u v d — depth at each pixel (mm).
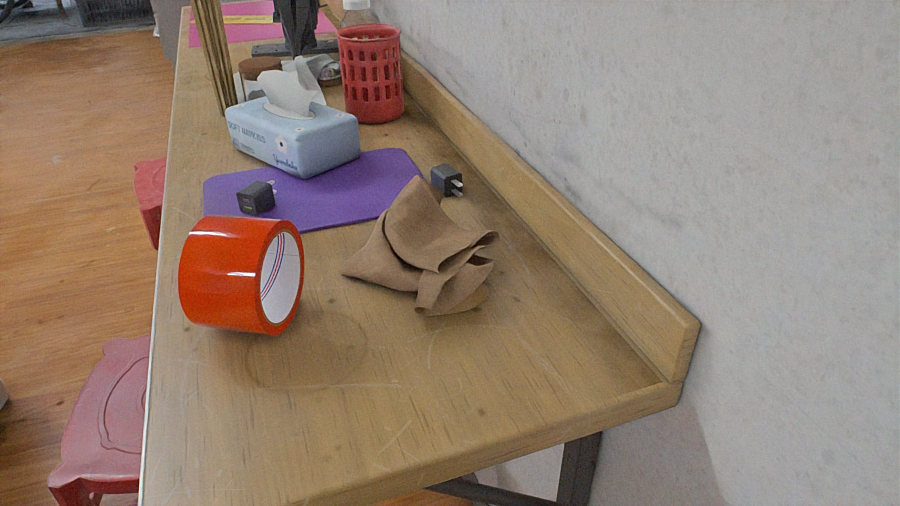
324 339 515
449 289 538
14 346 1646
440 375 478
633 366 482
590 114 528
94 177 2524
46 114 3176
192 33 1422
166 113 3144
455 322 531
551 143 609
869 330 311
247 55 1255
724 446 443
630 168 488
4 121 3105
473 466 430
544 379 472
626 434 581
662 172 450
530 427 434
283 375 480
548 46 574
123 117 3110
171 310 551
